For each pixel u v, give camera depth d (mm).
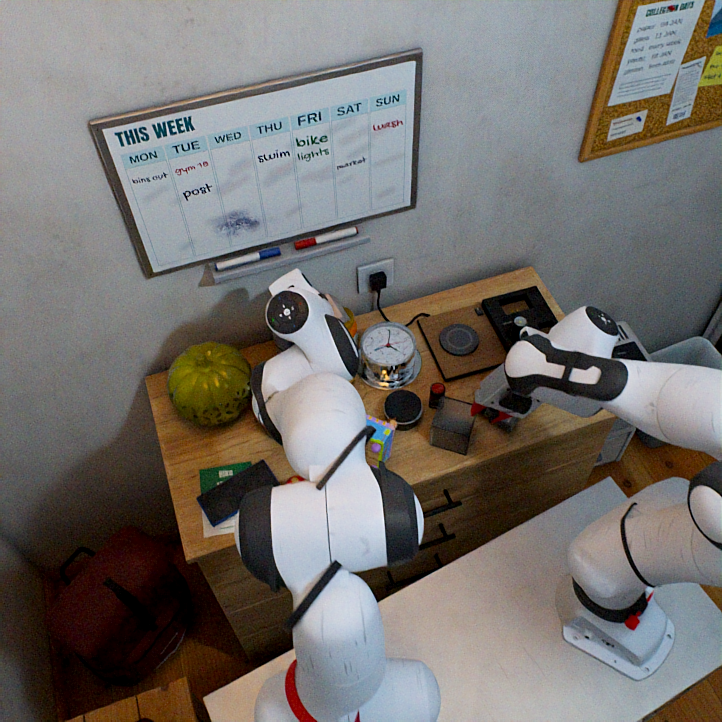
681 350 2407
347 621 829
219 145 1288
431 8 1242
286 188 1411
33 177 1227
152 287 1503
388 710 1002
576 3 1333
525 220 1746
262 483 1499
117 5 1067
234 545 1440
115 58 1124
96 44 1098
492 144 1525
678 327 2427
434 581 1493
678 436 967
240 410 1571
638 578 1102
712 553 960
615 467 2468
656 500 1174
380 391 1639
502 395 1393
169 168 1289
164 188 1317
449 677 1387
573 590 1387
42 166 1218
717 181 1889
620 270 2049
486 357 1669
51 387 1625
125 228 1369
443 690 1373
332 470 871
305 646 849
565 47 1400
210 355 1543
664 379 993
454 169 1542
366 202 1510
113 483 1991
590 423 1584
